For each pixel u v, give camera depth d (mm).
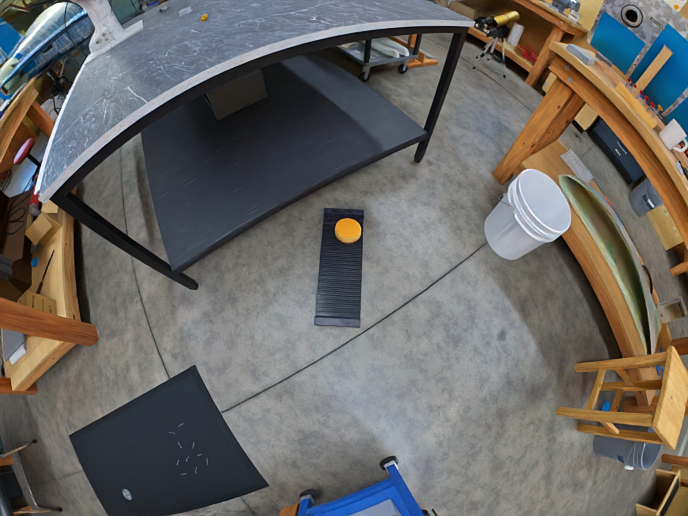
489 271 1080
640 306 772
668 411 277
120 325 983
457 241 1127
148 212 1188
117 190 1255
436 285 1060
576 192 981
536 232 824
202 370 938
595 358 909
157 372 922
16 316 458
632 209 1275
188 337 981
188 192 949
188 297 1038
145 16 748
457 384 923
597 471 660
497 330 991
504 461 784
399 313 1023
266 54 403
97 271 1074
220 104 1022
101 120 338
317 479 798
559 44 462
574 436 776
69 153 313
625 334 745
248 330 998
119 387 880
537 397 876
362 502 596
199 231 888
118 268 1081
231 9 530
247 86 1021
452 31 543
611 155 1422
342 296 1028
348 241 1057
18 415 685
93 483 647
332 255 1076
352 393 922
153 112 370
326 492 777
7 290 635
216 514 706
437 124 1390
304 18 444
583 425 758
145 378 908
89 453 715
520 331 985
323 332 1000
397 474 655
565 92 599
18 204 734
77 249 1122
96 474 675
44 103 1655
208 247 872
